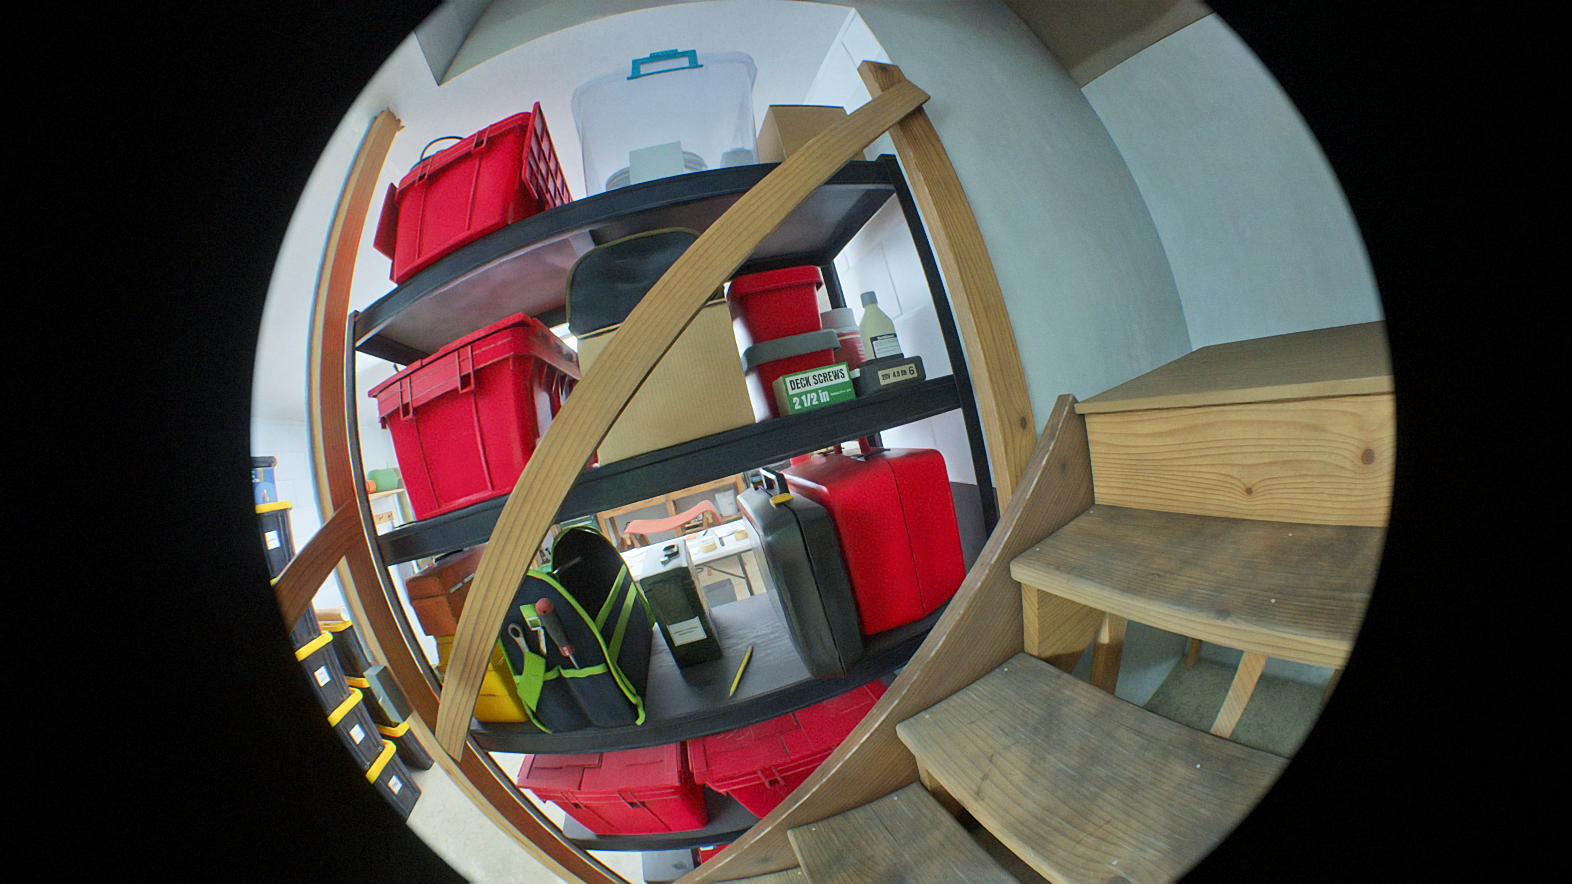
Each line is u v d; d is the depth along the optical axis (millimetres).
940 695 541
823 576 566
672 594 688
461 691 315
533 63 435
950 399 700
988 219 657
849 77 773
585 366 523
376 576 318
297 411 674
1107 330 765
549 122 693
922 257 687
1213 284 803
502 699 450
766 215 488
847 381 664
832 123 730
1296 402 218
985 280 626
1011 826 239
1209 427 385
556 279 717
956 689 551
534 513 392
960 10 740
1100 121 921
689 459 566
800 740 612
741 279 727
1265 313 614
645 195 544
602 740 486
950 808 508
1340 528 125
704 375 579
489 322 735
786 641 754
